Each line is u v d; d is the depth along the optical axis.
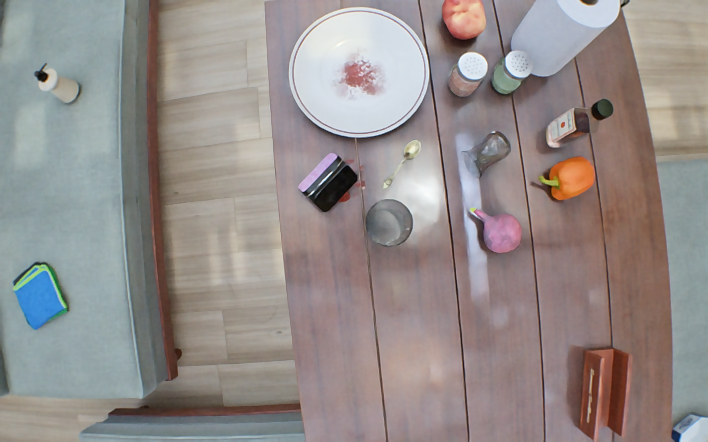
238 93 1.633
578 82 0.869
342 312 0.843
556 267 0.847
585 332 0.838
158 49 1.647
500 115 0.865
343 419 0.830
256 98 1.632
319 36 0.859
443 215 0.853
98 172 1.205
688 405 1.140
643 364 0.833
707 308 1.163
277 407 1.408
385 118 0.848
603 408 0.819
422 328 0.841
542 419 0.828
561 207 0.854
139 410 1.410
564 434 0.826
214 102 1.632
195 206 1.609
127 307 1.182
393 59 0.865
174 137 1.624
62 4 1.229
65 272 1.172
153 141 1.458
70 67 1.215
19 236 1.190
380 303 0.844
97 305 1.167
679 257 1.166
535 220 0.852
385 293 0.845
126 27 1.253
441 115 0.865
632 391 0.830
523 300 0.843
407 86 0.855
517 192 0.855
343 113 0.854
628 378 0.762
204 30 1.650
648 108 1.629
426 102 0.866
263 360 1.575
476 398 0.832
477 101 0.866
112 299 1.172
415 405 0.832
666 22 1.653
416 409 0.831
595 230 0.851
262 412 1.375
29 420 1.556
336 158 0.803
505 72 0.785
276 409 1.389
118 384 1.168
